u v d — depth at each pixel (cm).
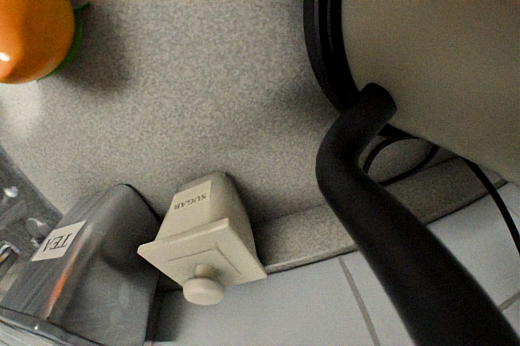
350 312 12.5
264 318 14.9
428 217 14.3
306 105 14.5
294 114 14.9
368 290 13.1
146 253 12.5
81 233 12.9
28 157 16.7
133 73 12.8
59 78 12.4
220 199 13.9
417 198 15.9
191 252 12.3
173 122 15.3
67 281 9.7
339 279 14.9
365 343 10.3
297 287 15.9
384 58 6.9
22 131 14.8
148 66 12.6
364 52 7.9
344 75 10.9
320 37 9.8
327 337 11.8
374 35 6.7
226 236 11.3
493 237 9.9
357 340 10.7
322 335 12.1
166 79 13.2
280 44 11.9
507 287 6.8
